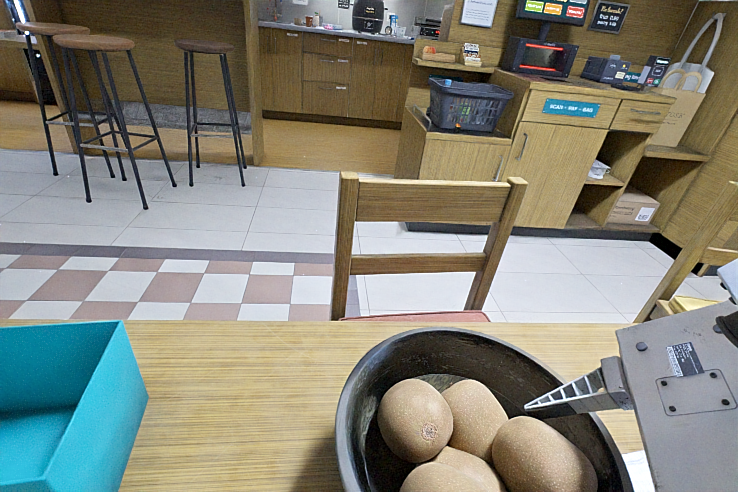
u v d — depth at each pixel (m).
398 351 0.318
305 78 3.793
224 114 2.855
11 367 0.291
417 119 2.052
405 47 3.739
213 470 0.296
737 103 1.953
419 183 0.726
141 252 1.761
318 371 0.388
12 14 3.136
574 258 2.170
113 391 0.271
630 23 2.225
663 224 2.344
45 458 0.287
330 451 0.319
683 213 2.243
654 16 2.217
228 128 2.665
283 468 0.303
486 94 1.828
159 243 1.839
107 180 2.358
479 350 0.332
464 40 2.184
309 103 3.931
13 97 3.553
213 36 2.568
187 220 2.054
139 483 0.283
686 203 2.227
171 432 0.318
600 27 2.212
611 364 0.245
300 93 3.867
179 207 2.167
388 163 3.221
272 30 3.533
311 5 3.941
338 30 3.664
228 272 1.705
